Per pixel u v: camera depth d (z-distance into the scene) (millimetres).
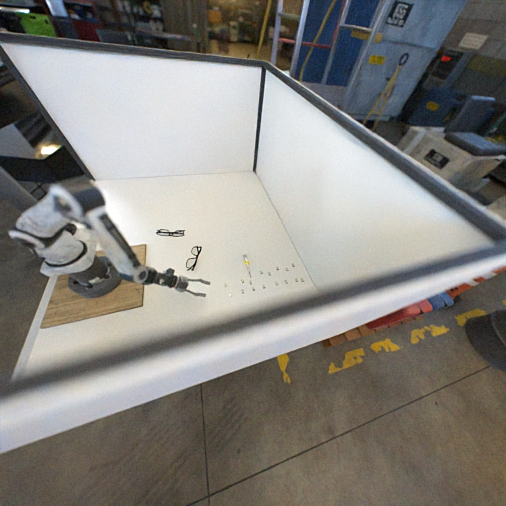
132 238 883
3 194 464
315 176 689
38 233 456
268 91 929
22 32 3251
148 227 935
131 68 790
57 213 380
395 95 3208
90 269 626
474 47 3637
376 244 491
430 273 200
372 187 472
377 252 493
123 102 868
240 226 1012
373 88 3025
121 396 190
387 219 449
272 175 1076
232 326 148
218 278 808
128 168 1105
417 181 356
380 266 492
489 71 3506
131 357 128
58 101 805
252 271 849
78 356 122
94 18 4886
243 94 977
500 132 3465
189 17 5900
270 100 926
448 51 3810
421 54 2810
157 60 793
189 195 1120
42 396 109
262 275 843
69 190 328
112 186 1089
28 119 1727
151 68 807
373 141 427
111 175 1109
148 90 860
